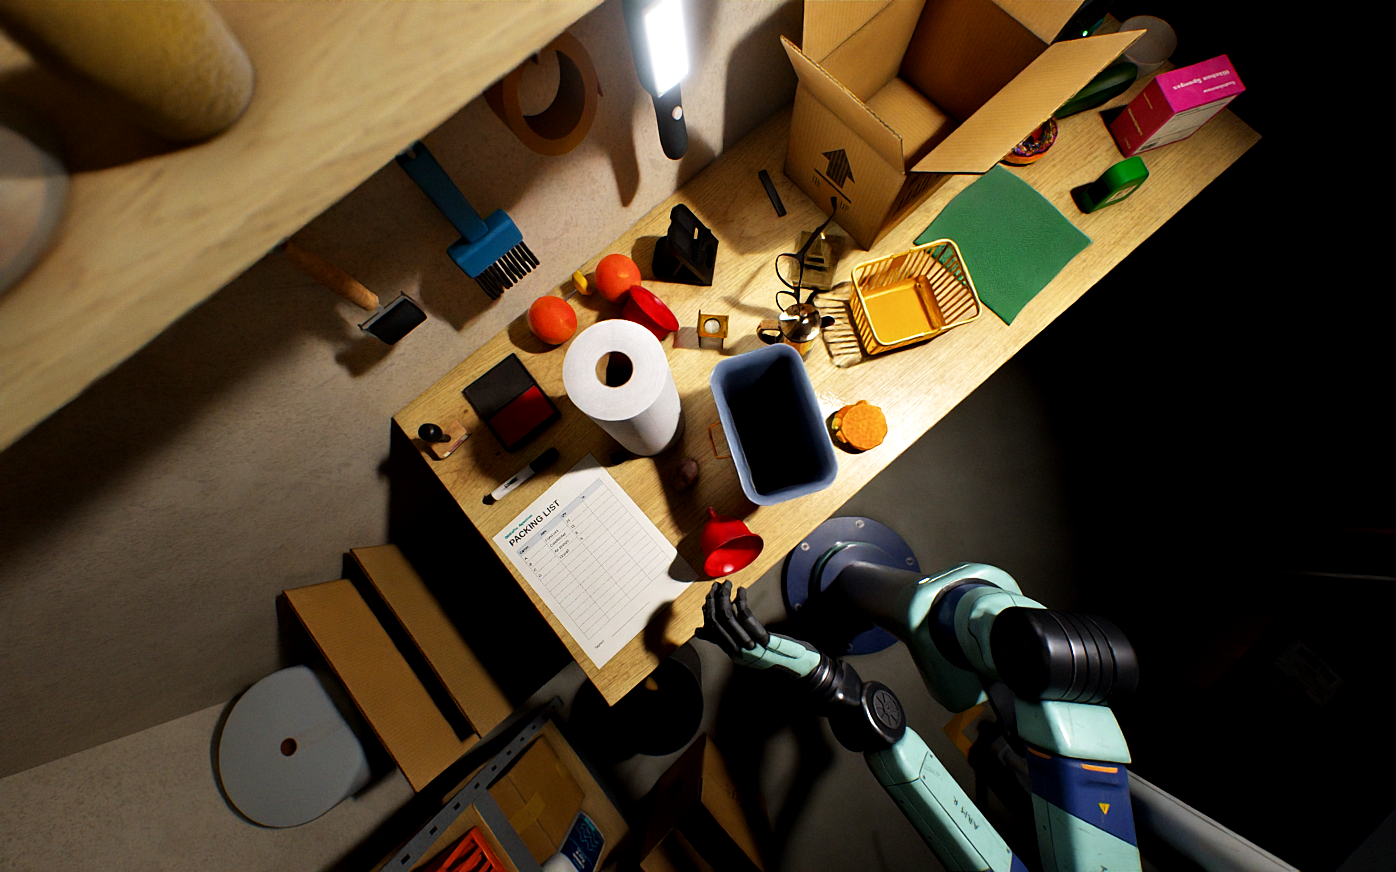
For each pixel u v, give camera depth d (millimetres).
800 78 593
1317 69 1345
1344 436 1546
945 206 752
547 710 1420
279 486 700
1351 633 1328
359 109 216
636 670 670
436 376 744
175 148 217
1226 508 1528
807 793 1455
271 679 985
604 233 747
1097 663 518
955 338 722
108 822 864
